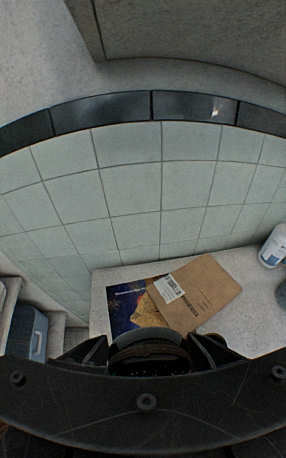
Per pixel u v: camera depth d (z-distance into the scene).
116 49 0.094
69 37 0.090
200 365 0.063
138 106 0.173
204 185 0.287
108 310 0.329
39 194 0.256
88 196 0.278
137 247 0.406
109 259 0.426
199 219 0.355
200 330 0.281
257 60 0.084
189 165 0.254
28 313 0.640
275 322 0.255
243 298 0.315
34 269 0.427
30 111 0.153
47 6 0.057
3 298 0.371
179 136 0.214
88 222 0.324
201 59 0.116
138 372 0.067
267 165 0.255
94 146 0.214
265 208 0.349
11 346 0.531
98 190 0.272
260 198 0.322
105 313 0.325
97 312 0.327
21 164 0.206
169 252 0.435
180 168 0.257
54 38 0.087
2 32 0.063
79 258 0.409
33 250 0.364
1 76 0.101
